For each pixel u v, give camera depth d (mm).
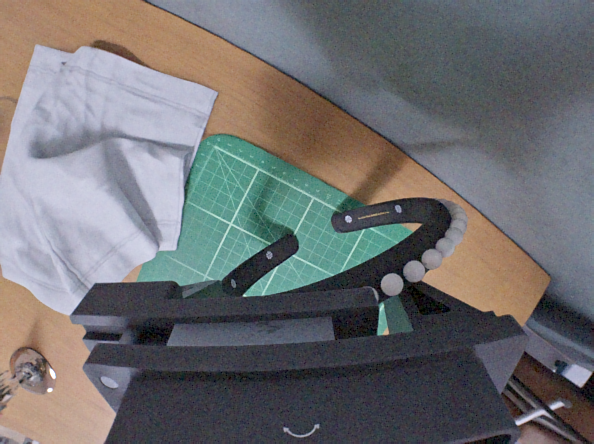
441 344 59
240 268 203
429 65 121
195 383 59
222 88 238
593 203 120
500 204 215
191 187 245
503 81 98
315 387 57
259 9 156
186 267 253
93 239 224
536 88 88
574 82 74
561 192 135
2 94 224
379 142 250
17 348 257
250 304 76
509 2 66
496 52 87
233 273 195
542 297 413
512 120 116
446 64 113
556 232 181
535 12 64
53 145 206
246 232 252
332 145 249
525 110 103
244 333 71
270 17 160
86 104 218
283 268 257
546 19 63
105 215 217
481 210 261
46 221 207
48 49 219
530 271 275
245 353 62
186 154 227
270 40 193
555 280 283
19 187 233
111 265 230
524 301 279
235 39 224
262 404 55
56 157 189
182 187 233
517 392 355
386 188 255
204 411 53
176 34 229
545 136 107
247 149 243
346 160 251
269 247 231
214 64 235
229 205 248
